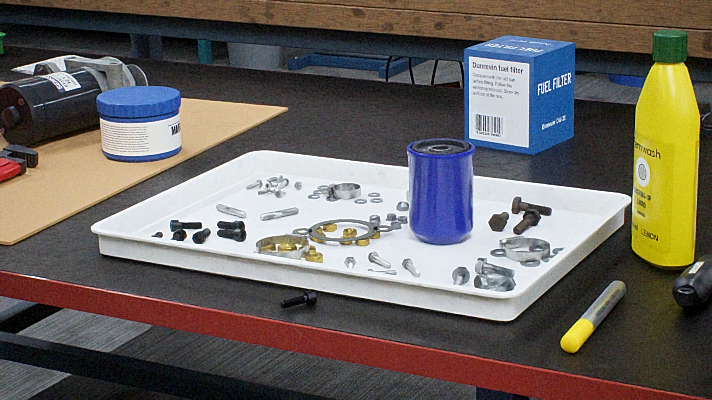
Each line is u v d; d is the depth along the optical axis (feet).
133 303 4.752
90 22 8.595
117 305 4.786
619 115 6.729
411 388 10.355
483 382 4.220
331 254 5.020
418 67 20.016
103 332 11.467
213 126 6.680
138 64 8.023
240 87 7.449
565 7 7.114
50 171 6.061
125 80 6.685
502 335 4.354
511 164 6.031
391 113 6.873
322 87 7.404
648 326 4.392
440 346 4.289
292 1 7.813
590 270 4.849
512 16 7.255
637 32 6.981
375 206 5.508
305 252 4.931
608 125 6.569
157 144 6.143
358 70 19.937
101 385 10.540
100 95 6.231
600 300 4.459
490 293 4.401
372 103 7.064
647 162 4.783
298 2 7.801
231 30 8.157
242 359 10.906
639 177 4.847
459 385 10.381
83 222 5.461
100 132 6.630
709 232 5.175
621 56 7.154
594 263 4.910
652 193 4.782
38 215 5.512
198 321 4.647
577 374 4.088
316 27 7.786
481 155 6.168
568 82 6.293
